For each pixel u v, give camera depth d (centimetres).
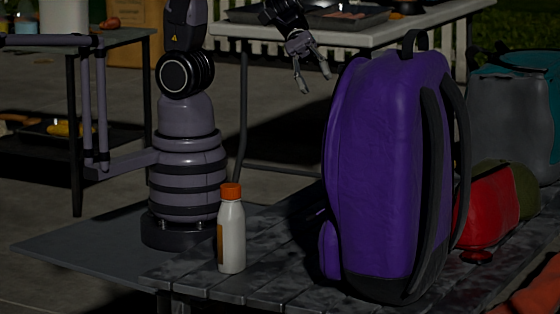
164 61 248.0
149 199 255.7
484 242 212.6
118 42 465.4
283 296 193.5
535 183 231.5
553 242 428.1
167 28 247.2
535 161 247.7
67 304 374.5
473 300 190.8
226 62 776.0
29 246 254.7
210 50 819.5
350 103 181.4
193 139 248.8
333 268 189.6
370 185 180.3
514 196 223.6
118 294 383.0
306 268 206.0
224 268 203.1
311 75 726.0
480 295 192.9
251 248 216.1
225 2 777.2
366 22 398.9
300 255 212.3
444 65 191.7
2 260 413.3
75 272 402.3
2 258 415.3
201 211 251.0
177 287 199.4
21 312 367.7
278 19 230.3
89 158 239.8
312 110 635.0
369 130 179.6
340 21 395.6
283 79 714.8
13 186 501.6
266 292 195.3
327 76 224.7
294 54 230.5
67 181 508.6
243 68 424.8
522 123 247.5
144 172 521.5
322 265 190.1
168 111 249.0
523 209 229.2
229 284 198.8
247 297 193.4
